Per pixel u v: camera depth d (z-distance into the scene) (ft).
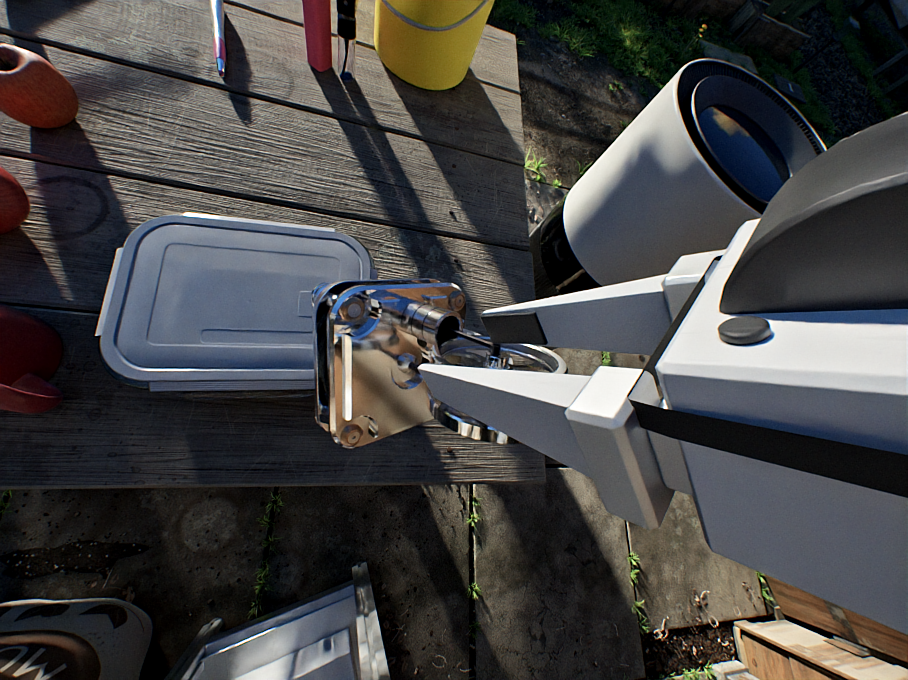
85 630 2.166
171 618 2.706
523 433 0.325
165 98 1.274
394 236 1.369
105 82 1.229
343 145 1.432
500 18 6.342
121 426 0.945
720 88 1.291
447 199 1.499
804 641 3.666
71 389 0.939
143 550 2.773
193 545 2.876
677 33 8.044
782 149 1.335
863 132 0.178
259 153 1.313
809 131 1.356
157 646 2.637
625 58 7.152
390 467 1.105
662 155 1.168
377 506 3.348
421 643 3.112
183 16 1.403
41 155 1.097
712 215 1.130
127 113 1.217
